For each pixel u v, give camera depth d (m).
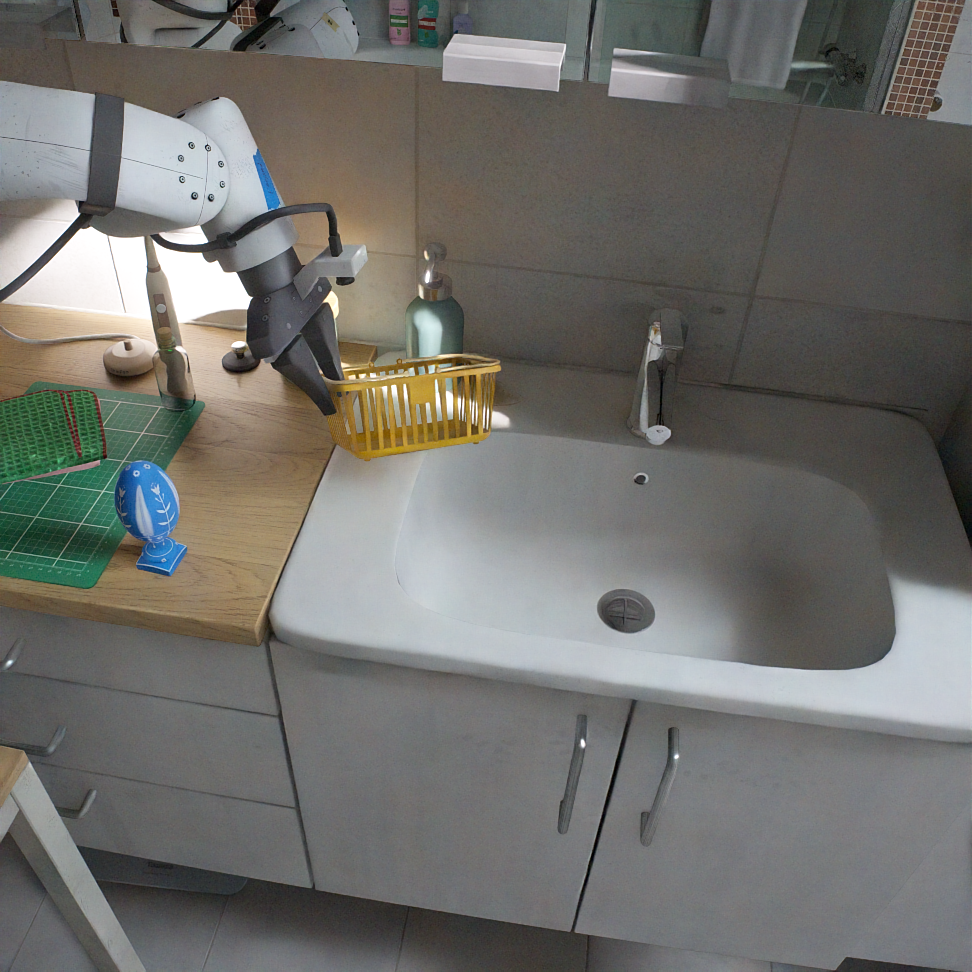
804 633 1.032
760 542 1.114
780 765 0.888
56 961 1.416
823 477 1.046
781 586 1.090
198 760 1.042
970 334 1.068
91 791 1.129
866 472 1.049
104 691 0.976
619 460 1.084
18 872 1.519
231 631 0.851
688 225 1.033
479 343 1.177
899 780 0.878
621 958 1.467
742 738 0.867
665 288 1.088
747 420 1.112
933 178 0.957
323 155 1.040
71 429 1.016
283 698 0.933
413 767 0.983
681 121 0.958
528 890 1.137
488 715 0.900
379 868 1.155
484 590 1.069
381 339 1.194
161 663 0.924
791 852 0.992
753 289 1.074
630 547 1.128
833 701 0.809
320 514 0.957
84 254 1.171
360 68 0.969
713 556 1.121
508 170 1.021
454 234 1.082
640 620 1.062
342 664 0.880
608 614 1.054
